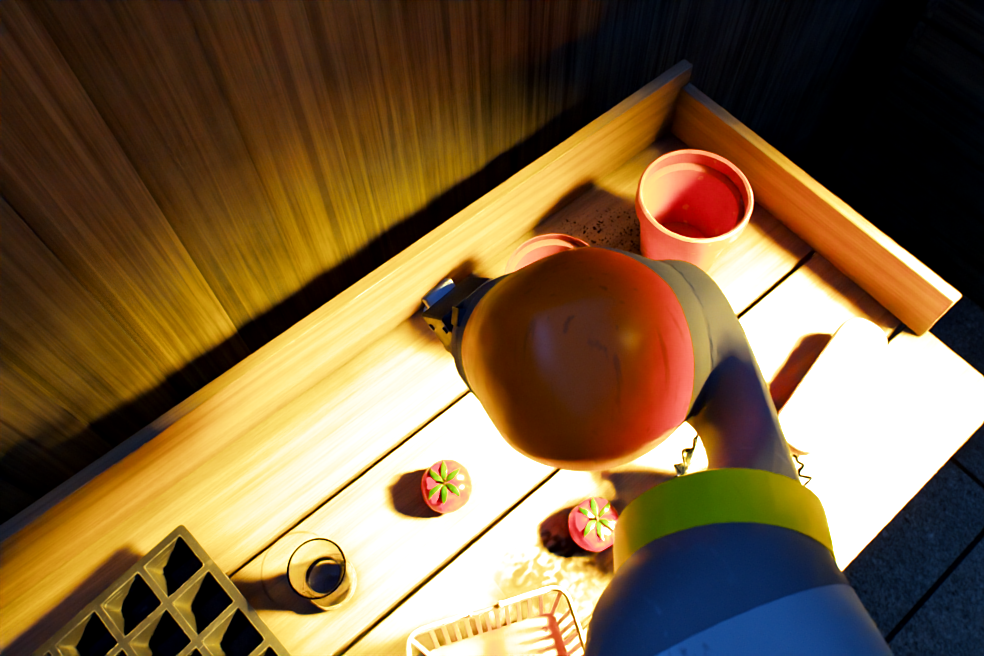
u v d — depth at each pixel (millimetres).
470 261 1048
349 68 830
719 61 1421
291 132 836
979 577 1705
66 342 829
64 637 817
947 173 1862
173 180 778
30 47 592
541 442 424
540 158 1014
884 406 977
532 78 1056
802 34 1576
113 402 950
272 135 824
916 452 948
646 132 1136
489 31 942
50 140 658
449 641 834
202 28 687
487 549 901
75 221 734
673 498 390
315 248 1007
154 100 699
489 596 877
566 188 1089
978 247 1911
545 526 913
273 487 938
